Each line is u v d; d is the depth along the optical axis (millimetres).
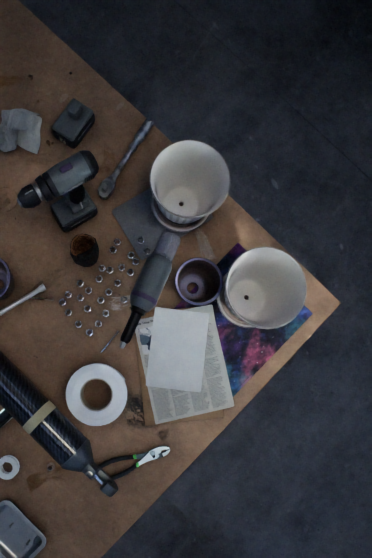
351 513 1944
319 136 2080
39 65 1135
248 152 2072
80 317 1085
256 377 1075
